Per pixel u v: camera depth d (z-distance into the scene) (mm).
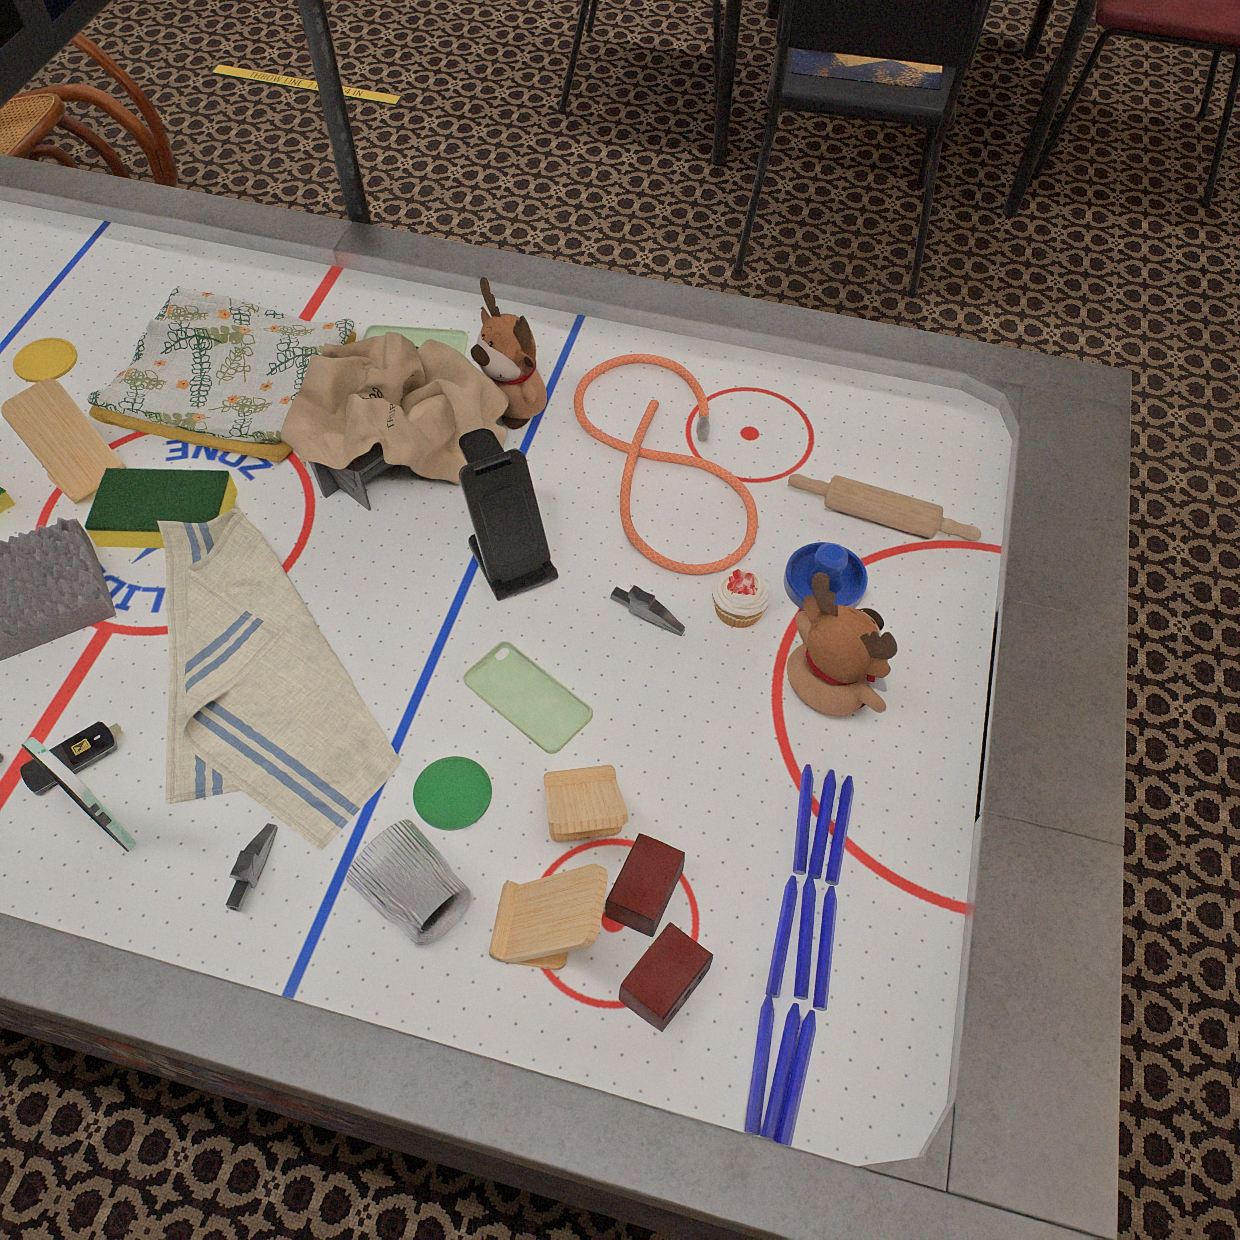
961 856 1091
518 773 1134
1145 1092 1682
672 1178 902
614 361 1456
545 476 1359
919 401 1440
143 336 1456
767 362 1476
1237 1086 1689
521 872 1075
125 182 1626
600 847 1091
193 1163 1609
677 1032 994
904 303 2677
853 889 1071
